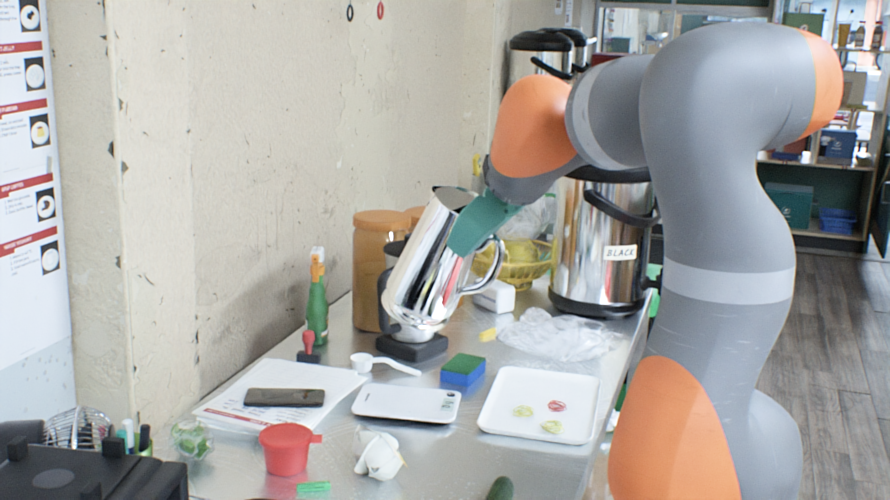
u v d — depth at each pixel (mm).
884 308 5098
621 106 1105
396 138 3175
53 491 1152
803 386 4064
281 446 1595
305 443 1613
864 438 3606
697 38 944
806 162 6111
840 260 5983
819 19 5970
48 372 1648
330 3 2563
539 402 1926
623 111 1105
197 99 2000
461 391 1977
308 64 2480
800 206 6247
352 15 2593
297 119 2457
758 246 974
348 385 1930
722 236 973
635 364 2723
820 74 956
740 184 955
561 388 1995
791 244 1009
